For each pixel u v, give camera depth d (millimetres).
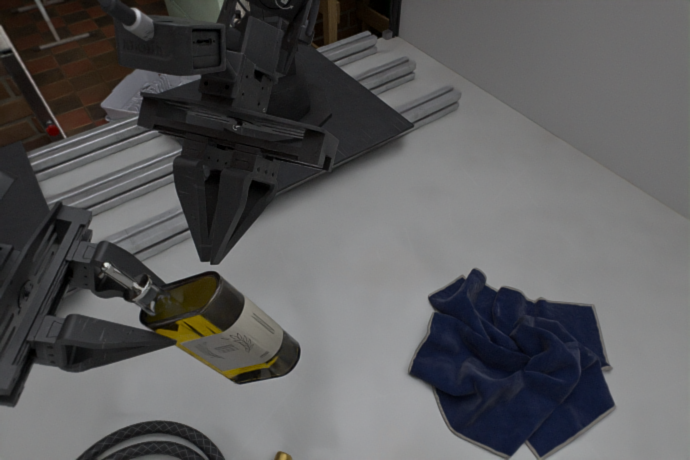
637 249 732
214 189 359
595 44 767
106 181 774
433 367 588
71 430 555
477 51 979
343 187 820
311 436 551
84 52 2692
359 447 543
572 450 541
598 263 714
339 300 671
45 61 2624
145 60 241
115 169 848
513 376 559
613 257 722
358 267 709
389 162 862
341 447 543
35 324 305
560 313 651
